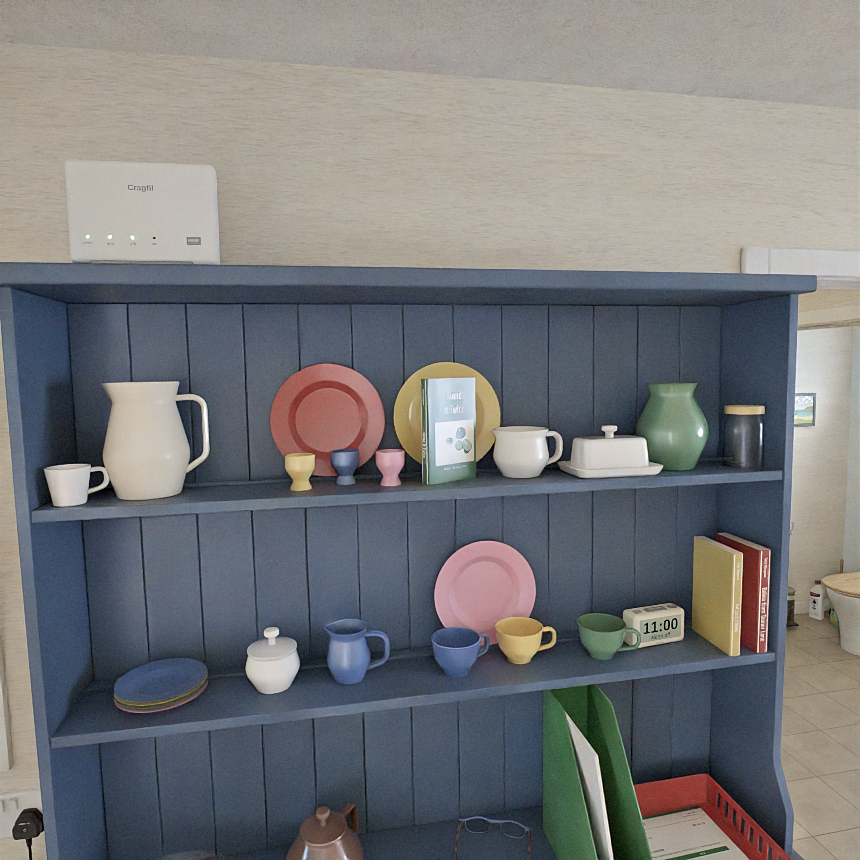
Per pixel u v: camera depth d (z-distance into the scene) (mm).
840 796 2573
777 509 1116
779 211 1290
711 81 1173
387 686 1036
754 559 1126
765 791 1169
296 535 1121
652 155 1224
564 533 1223
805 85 1193
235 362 1074
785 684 3507
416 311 1127
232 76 1062
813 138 1291
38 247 1027
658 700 1299
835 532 4522
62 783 934
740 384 1203
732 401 1229
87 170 857
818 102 1271
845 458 4482
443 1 907
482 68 1111
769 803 1159
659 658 1118
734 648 1120
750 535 1190
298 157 1095
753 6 929
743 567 1157
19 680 1081
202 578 1095
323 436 1102
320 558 1133
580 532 1230
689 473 1085
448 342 1144
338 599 1146
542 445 1061
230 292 930
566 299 1098
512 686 1034
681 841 1154
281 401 1075
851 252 1316
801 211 1300
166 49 1024
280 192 1095
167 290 896
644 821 1209
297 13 930
